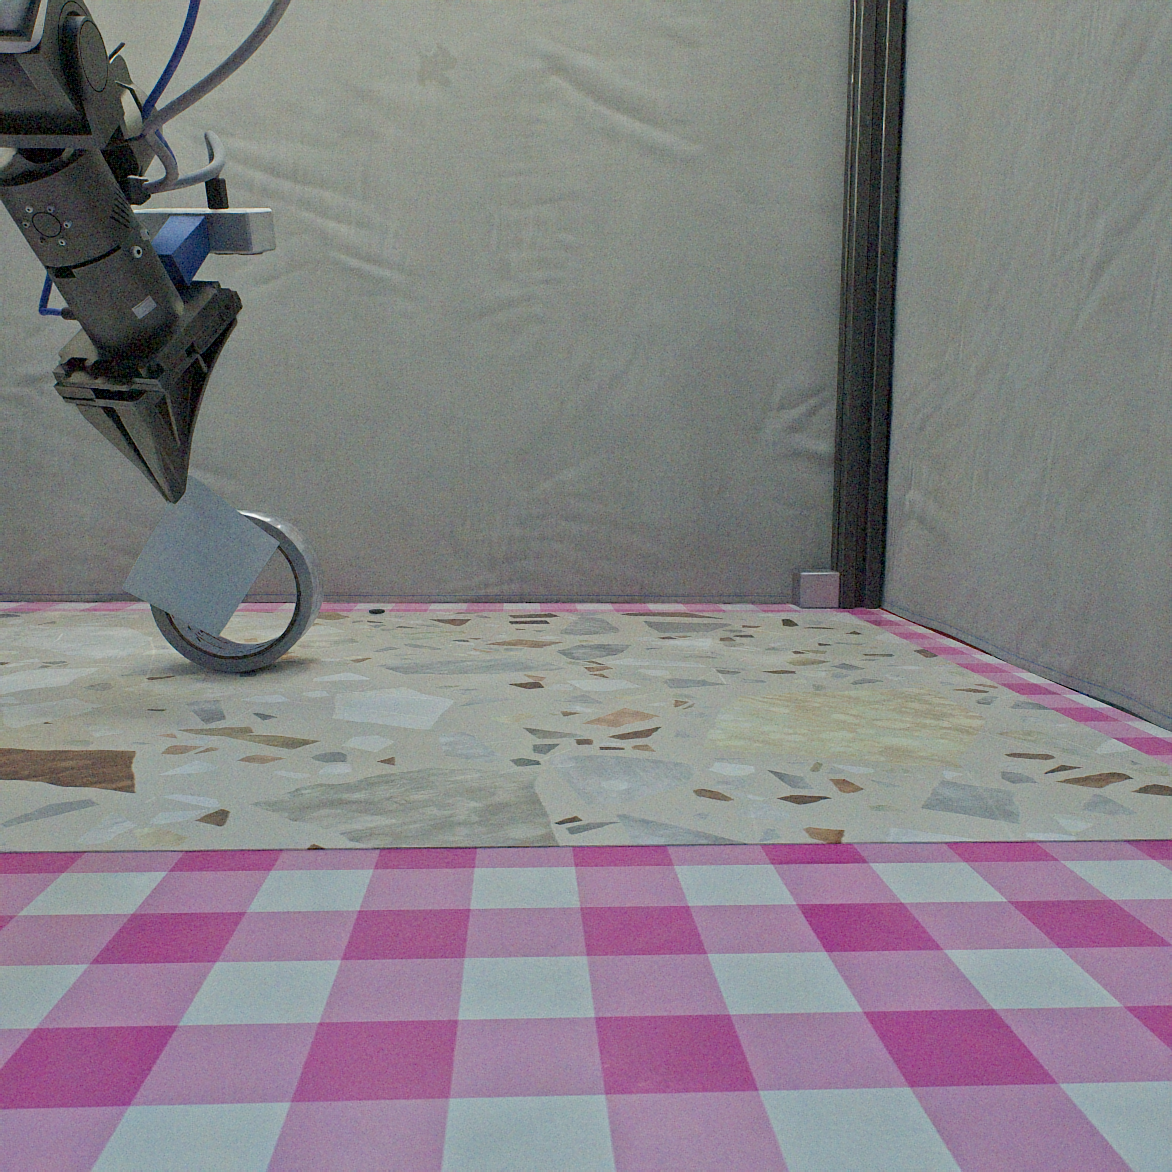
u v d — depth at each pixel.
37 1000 0.298
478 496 1.109
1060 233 0.739
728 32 1.073
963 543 0.912
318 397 1.087
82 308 0.615
